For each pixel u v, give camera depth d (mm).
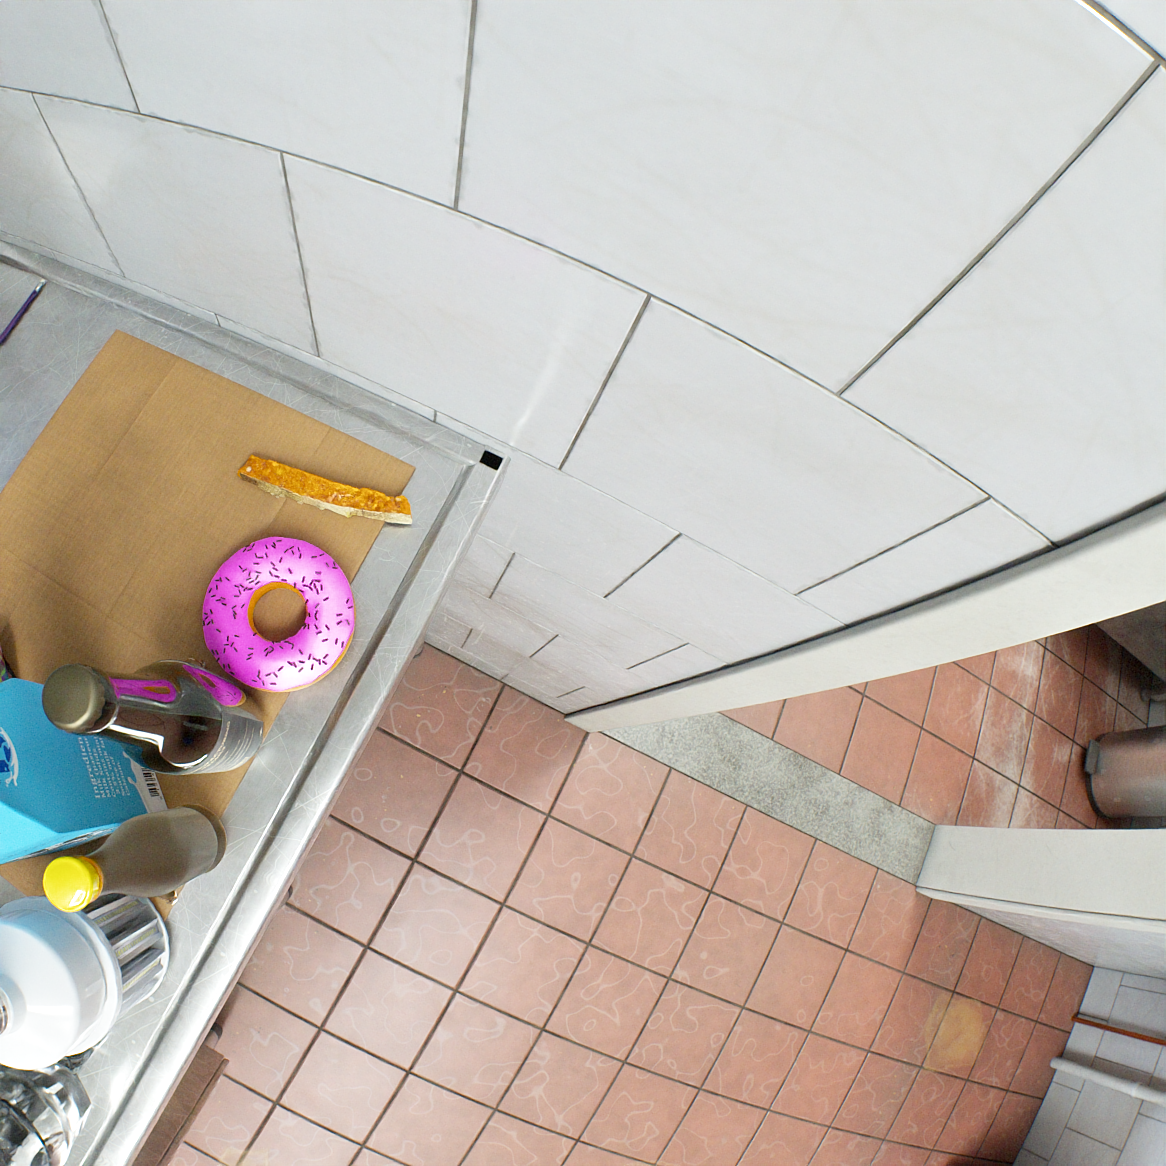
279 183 339
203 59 272
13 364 539
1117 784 1116
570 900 1220
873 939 1163
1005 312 181
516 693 1342
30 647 462
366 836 1262
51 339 546
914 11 120
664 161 219
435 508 496
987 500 262
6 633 465
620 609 662
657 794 1278
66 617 469
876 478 301
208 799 432
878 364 242
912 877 1197
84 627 467
